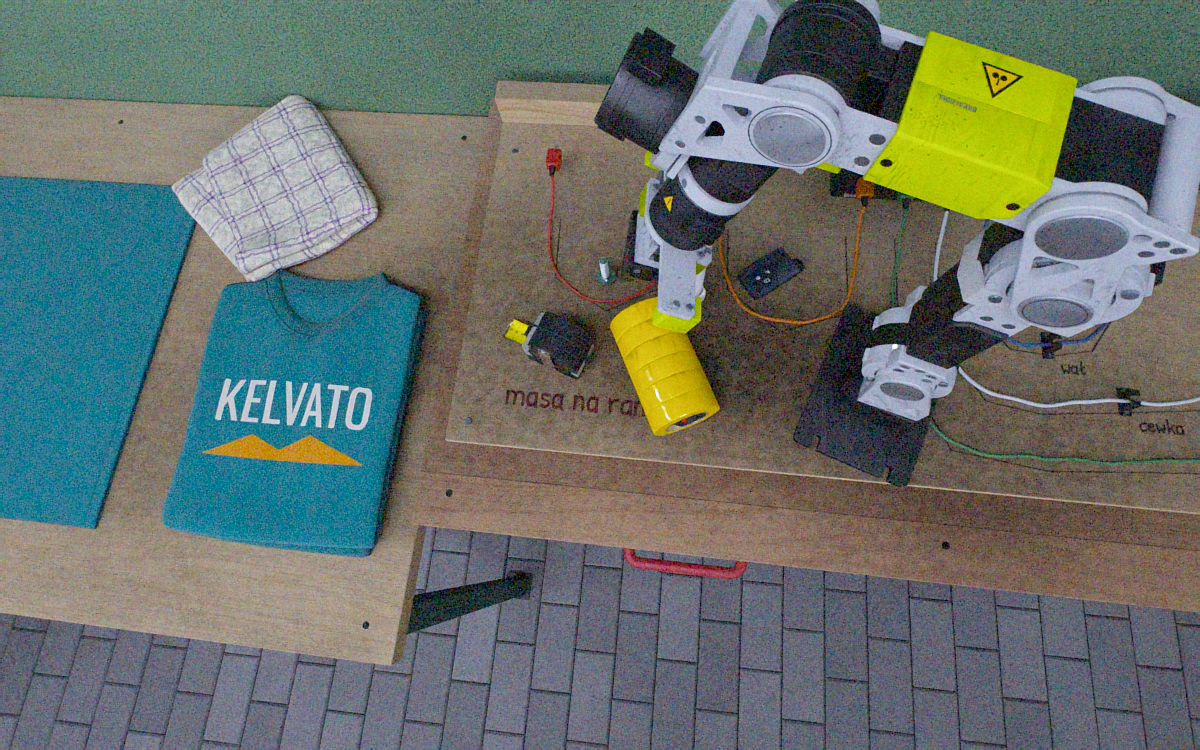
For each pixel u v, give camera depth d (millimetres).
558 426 695
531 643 1470
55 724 1492
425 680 1461
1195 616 1382
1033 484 641
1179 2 610
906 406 572
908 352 487
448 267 821
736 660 1424
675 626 1454
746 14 325
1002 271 354
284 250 798
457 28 740
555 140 803
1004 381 673
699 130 324
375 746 1429
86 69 885
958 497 654
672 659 1438
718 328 714
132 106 937
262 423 742
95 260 858
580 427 693
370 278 800
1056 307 346
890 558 642
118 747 1468
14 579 744
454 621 1494
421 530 740
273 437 738
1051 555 632
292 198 832
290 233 808
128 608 724
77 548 749
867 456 648
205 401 749
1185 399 654
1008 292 365
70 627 1556
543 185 785
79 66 881
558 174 788
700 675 1421
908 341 494
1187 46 656
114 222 874
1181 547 625
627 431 688
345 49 793
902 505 656
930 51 295
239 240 814
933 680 1384
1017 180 282
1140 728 1330
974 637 1403
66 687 1516
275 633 704
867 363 546
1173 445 642
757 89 287
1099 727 1338
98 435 783
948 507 652
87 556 745
